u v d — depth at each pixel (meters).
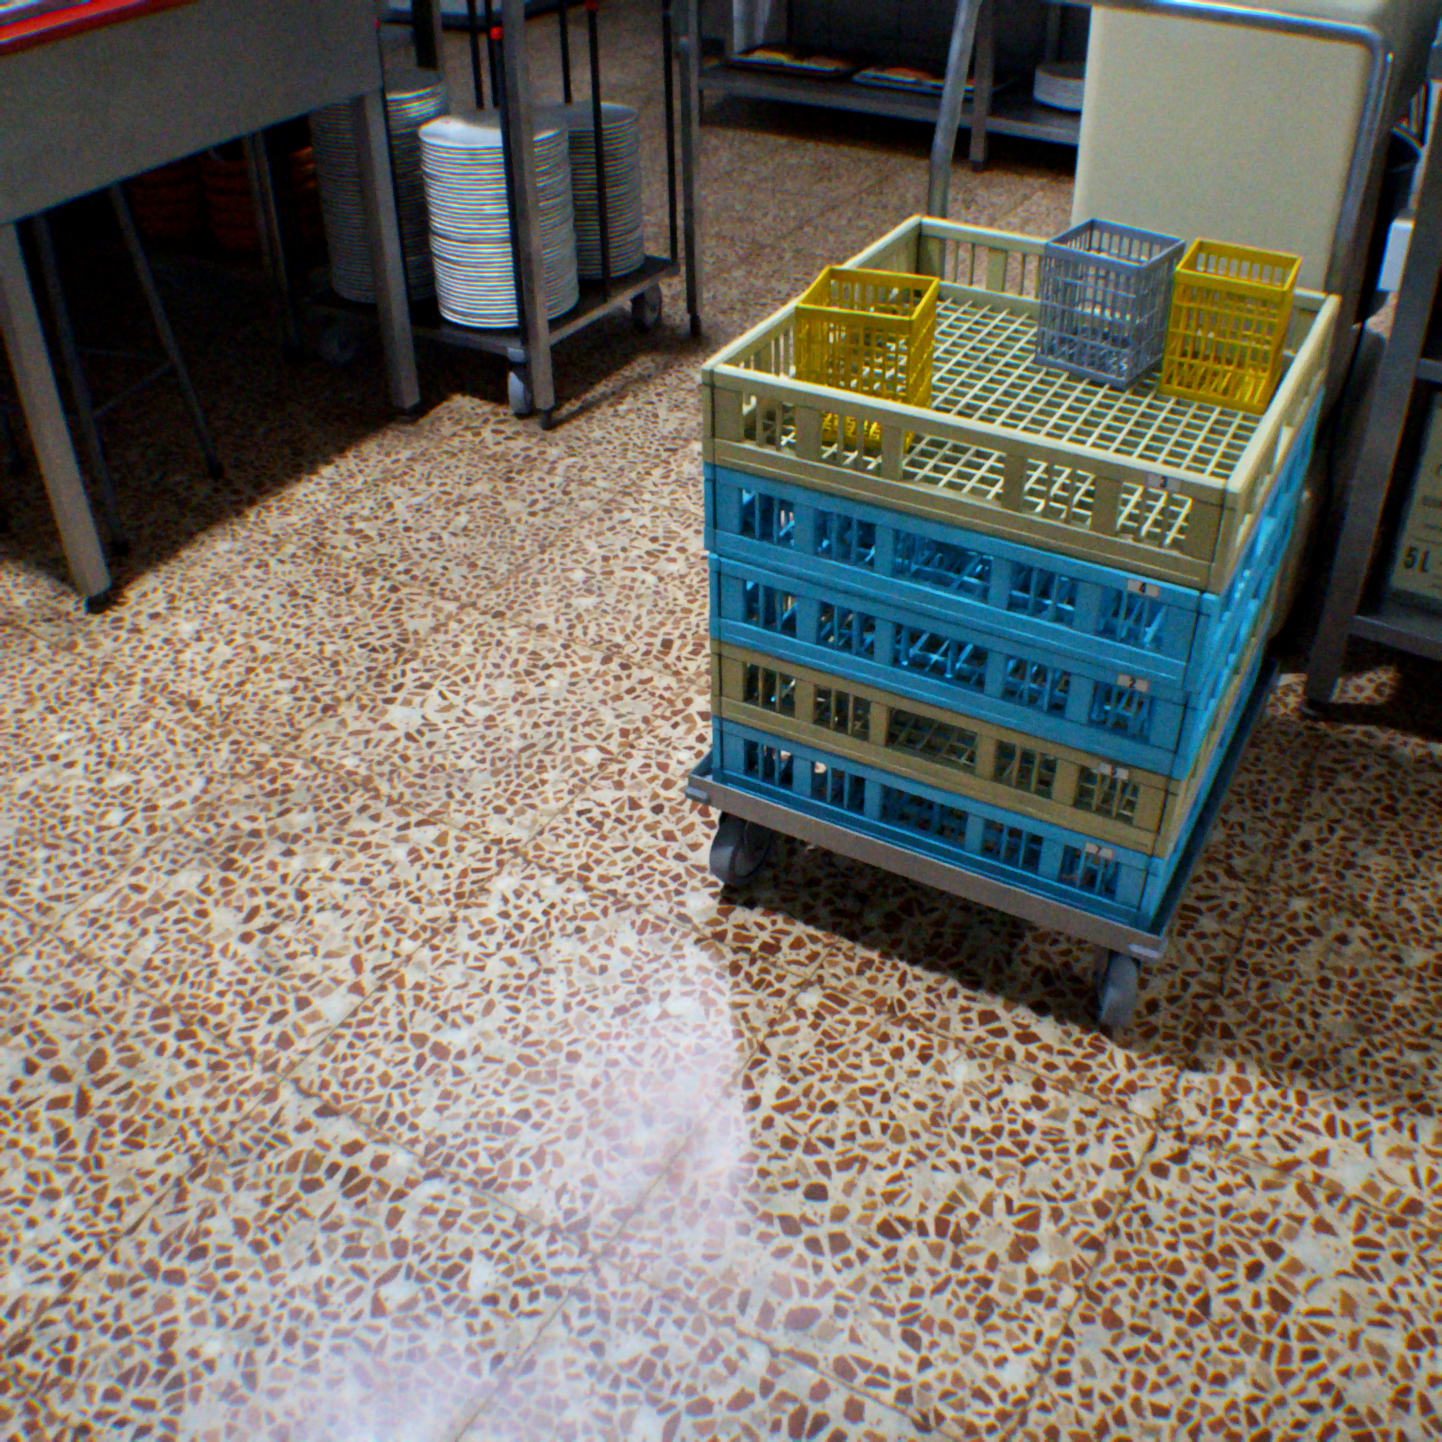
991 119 3.838
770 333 1.395
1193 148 1.682
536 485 2.477
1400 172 1.935
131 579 2.249
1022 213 3.659
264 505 2.436
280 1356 1.202
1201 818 1.559
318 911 1.654
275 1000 1.542
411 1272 1.276
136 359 2.971
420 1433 1.148
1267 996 1.536
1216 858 1.715
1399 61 1.576
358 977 1.571
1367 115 1.416
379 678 2.025
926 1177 1.361
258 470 2.541
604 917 1.648
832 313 1.300
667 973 1.578
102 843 1.745
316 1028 1.511
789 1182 1.358
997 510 1.244
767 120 4.404
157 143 1.977
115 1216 1.313
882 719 1.440
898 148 4.144
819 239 3.485
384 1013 1.530
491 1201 1.340
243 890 1.681
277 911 1.653
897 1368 1.199
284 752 1.892
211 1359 1.196
